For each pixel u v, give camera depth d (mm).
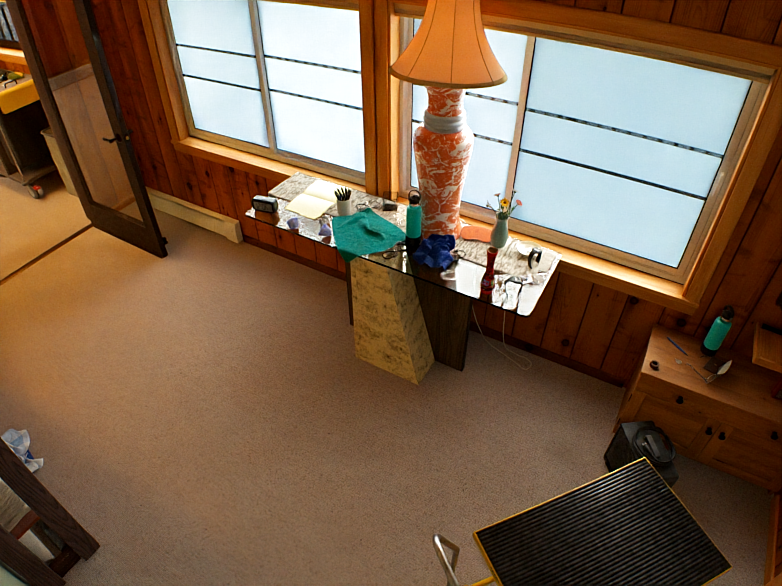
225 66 3138
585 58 2100
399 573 2139
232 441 2623
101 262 3739
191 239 3948
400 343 2780
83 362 3005
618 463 2458
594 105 2195
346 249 2567
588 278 2582
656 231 2380
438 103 2184
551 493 2412
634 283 2452
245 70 3076
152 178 4101
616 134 2219
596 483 1774
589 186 2425
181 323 3263
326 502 2382
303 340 3159
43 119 4204
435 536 1437
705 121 2000
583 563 1565
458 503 2381
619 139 2225
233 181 3586
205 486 2429
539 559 1579
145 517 2299
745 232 2069
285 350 3097
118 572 2100
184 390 2864
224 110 3372
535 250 2396
